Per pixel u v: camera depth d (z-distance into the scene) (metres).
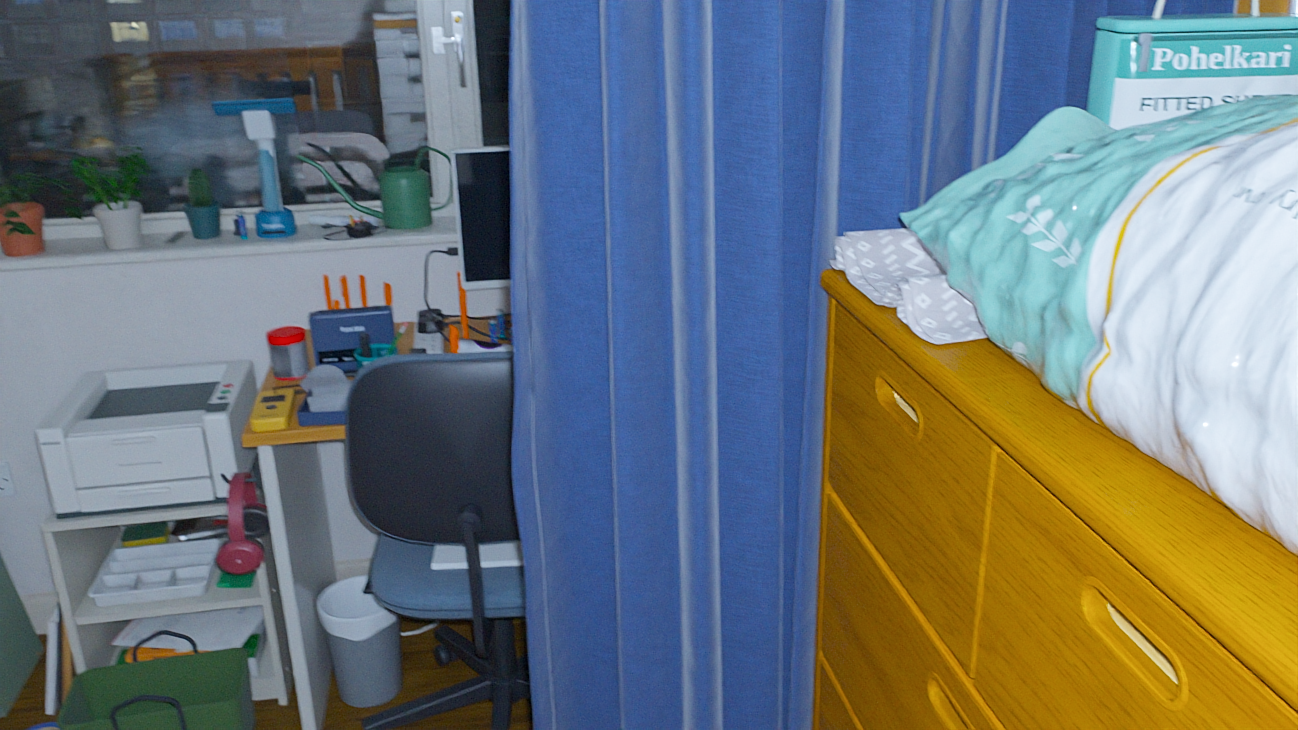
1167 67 1.069
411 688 2.488
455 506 1.877
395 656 2.431
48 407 2.544
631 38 1.105
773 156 1.147
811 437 1.261
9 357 2.490
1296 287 0.591
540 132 1.177
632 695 1.386
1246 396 0.606
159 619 2.521
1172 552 0.630
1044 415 0.813
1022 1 1.211
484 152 2.359
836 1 1.125
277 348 2.226
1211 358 0.630
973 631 0.903
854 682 1.218
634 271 1.191
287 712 2.418
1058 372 0.794
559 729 1.480
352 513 2.770
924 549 0.991
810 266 1.261
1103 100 1.104
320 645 2.429
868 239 1.146
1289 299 0.592
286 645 2.489
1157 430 0.710
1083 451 0.755
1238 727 0.586
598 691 1.492
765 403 1.255
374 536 2.803
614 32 1.086
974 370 0.901
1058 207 0.838
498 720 2.210
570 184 1.216
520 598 2.005
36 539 2.648
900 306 1.001
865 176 1.212
